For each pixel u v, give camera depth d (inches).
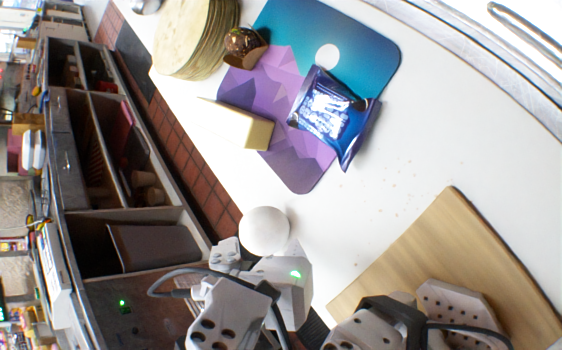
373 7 10.57
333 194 11.95
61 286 43.12
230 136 13.46
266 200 14.18
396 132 10.27
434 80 9.28
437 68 9.17
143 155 87.52
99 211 59.02
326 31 11.79
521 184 7.49
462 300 7.74
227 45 13.27
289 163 13.10
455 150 8.93
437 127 9.31
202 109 14.84
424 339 6.43
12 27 224.13
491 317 7.07
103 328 41.39
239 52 13.38
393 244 9.91
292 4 12.89
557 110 6.96
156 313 49.31
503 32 6.48
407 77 9.91
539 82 6.89
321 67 12.01
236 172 15.46
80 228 58.22
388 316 7.16
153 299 51.21
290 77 13.03
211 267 8.18
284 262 8.21
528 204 7.33
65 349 58.95
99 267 65.16
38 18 146.14
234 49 13.25
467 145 8.66
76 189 58.52
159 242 64.51
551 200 6.80
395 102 10.25
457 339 7.69
